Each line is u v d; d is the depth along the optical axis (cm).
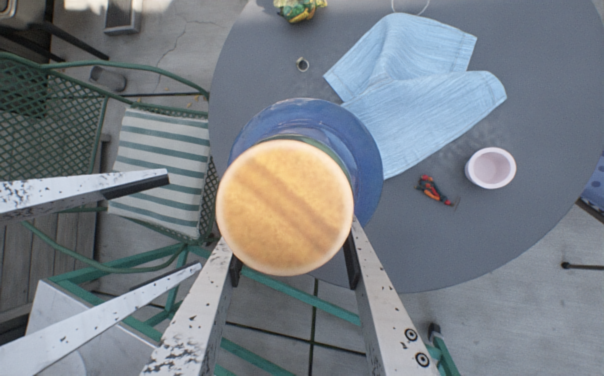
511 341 96.8
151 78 144.2
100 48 154.8
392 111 40.2
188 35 138.5
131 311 11.6
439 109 39.9
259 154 6.6
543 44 38.2
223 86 52.2
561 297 93.2
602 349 89.8
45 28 124.5
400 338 7.4
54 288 62.1
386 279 9.0
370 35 44.5
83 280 71.3
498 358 97.7
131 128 81.9
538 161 38.0
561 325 93.0
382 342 7.3
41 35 163.9
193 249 110.5
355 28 45.5
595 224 91.2
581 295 91.7
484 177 39.6
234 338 126.7
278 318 121.0
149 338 55.8
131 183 13.7
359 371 110.8
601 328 90.0
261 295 123.5
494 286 98.7
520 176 38.5
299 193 6.7
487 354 98.7
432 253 41.3
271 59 49.6
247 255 6.9
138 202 80.7
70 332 10.6
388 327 7.6
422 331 104.8
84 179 12.8
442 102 39.2
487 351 98.7
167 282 12.6
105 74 137.0
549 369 93.6
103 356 57.4
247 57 50.9
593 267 81.5
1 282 109.9
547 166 37.7
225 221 6.8
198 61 136.4
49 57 154.1
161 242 139.5
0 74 147.1
